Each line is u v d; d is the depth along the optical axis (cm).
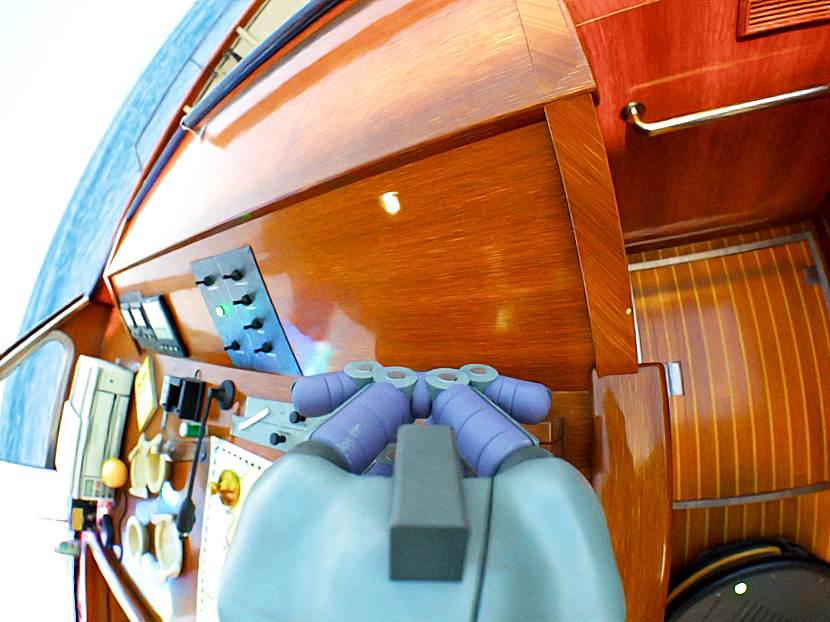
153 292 69.6
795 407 62.0
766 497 56.8
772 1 30.6
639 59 46.6
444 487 5.9
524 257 28.3
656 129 51.9
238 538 7.1
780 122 49.7
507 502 7.4
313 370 46.9
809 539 42.9
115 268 78.9
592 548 6.4
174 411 60.3
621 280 23.7
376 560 5.5
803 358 65.3
